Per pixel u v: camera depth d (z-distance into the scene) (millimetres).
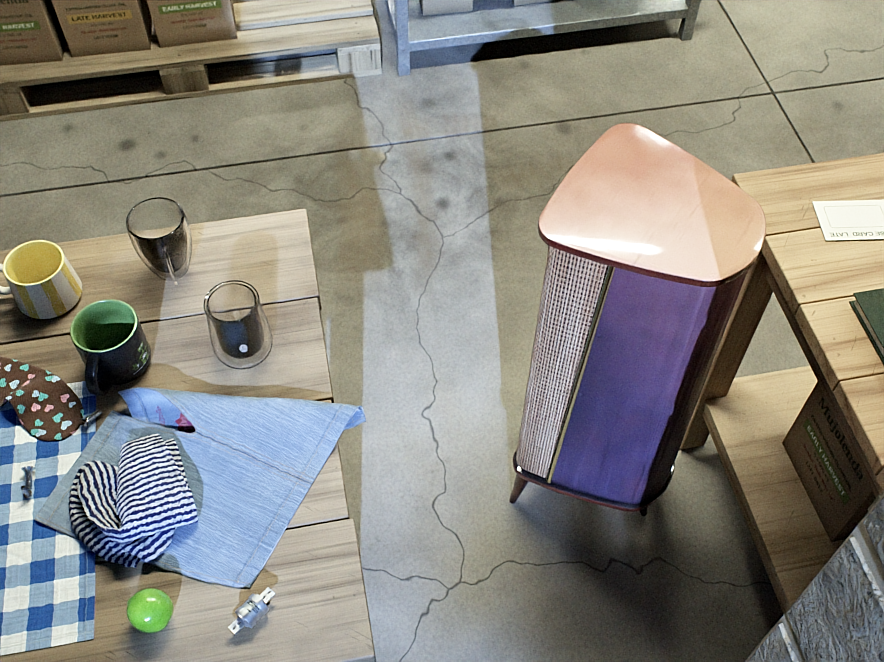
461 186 2742
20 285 1407
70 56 2850
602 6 3029
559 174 2772
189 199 2707
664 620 2021
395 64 3048
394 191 2729
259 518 1280
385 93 2968
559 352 1660
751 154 2823
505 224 2659
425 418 2301
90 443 1342
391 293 2518
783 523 1913
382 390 2345
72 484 1291
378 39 2913
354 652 1181
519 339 2435
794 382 2105
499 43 3110
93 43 2821
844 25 3173
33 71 2810
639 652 1982
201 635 1192
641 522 2149
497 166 2789
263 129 2873
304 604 1216
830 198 1625
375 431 2279
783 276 1533
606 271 1457
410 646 1986
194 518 1256
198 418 1346
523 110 2927
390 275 2553
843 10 3220
